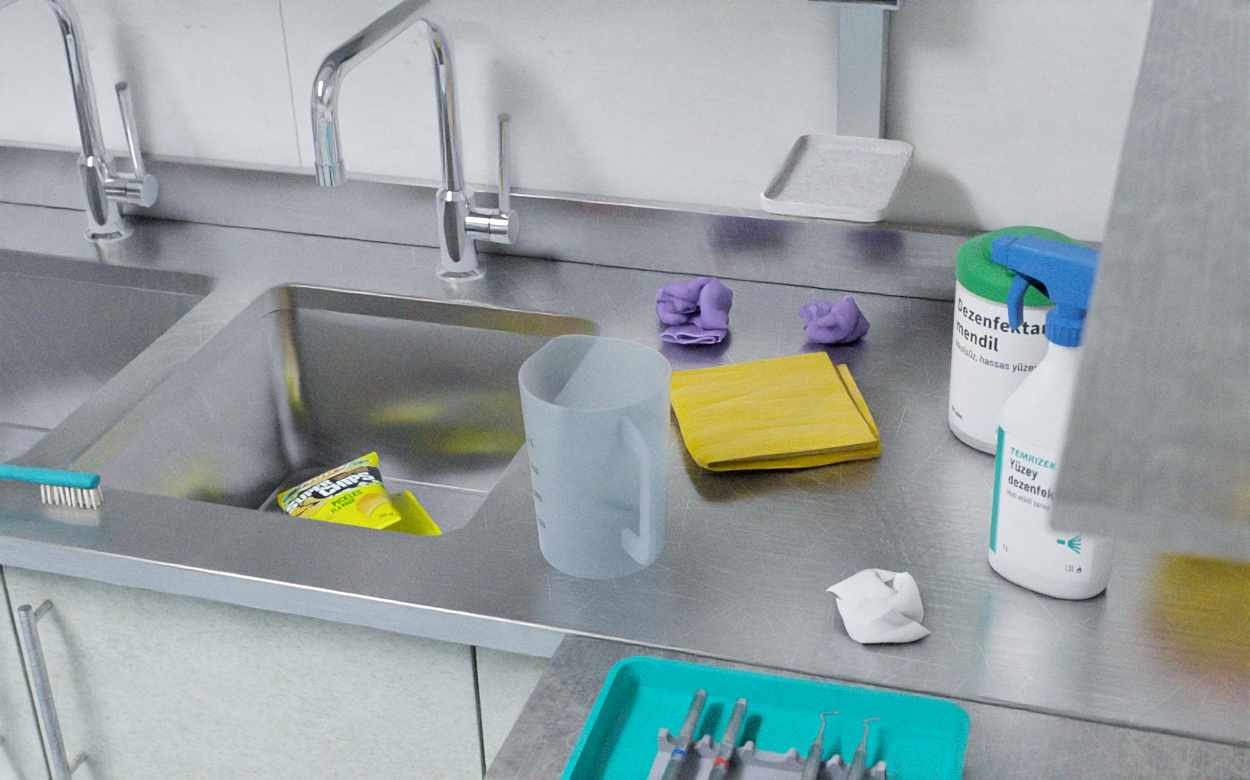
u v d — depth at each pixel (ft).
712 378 5.172
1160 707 3.932
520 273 5.990
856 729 3.892
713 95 5.686
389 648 4.588
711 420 4.961
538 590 4.397
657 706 3.983
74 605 4.871
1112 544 4.260
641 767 3.808
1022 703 3.960
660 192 5.902
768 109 5.651
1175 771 3.751
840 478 4.800
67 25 5.996
